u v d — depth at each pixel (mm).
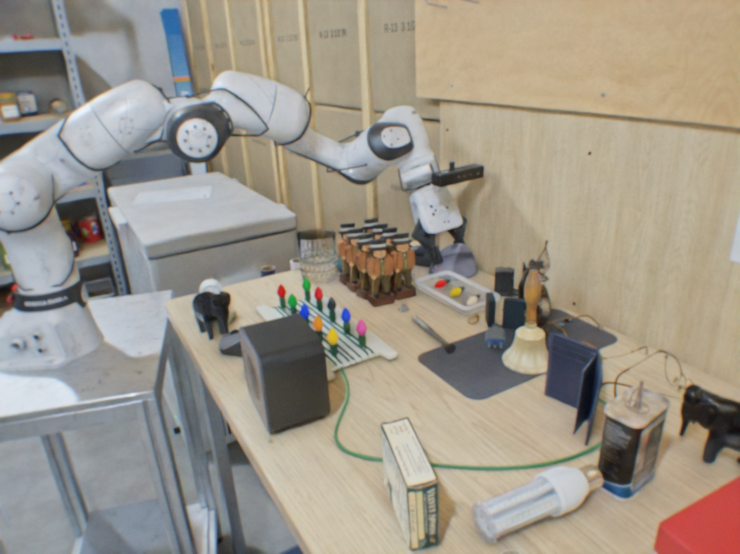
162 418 1017
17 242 972
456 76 1200
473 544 578
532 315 866
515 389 836
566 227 1049
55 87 2886
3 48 2352
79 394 964
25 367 1044
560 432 739
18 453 2088
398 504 589
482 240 1273
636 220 915
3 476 1971
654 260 902
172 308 1156
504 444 722
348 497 648
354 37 1593
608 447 615
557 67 964
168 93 3180
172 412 2201
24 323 1040
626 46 843
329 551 578
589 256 1017
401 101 1457
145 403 979
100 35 2915
